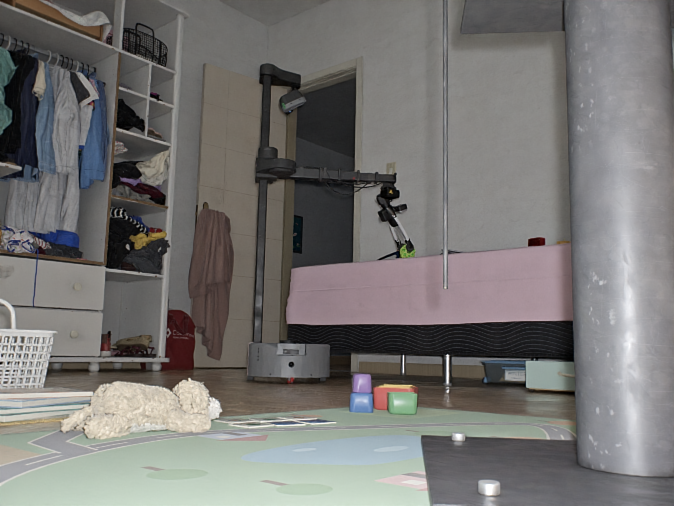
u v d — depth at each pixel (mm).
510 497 555
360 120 4548
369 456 835
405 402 1400
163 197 3883
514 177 3761
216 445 901
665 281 693
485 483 562
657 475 664
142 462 756
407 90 4332
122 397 985
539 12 919
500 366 3668
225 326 4503
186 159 4597
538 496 561
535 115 3724
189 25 4706
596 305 712
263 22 5254
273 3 4963
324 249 8298
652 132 715
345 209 8676
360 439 994
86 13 4046
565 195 3555
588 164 738
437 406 1692
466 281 2753
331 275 3241
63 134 3432
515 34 3868
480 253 2733
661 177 709
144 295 3948
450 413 1455
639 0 735
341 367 5459
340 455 838
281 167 2777
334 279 3226
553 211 3587
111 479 656
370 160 4463
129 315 4025
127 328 4022
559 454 803
